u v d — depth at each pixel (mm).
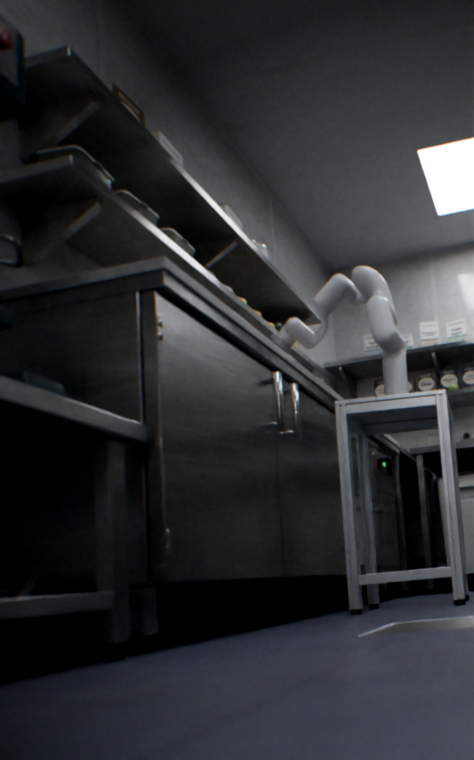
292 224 3435
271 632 1362
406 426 2093
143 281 1164
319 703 479
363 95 2596
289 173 3041
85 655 1205
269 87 2508
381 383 3686
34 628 1465
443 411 1827
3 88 934
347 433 1828
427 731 361
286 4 2160
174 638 1477
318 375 2957
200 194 1975
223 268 2435
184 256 1840
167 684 672
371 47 2365
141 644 1151
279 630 1404
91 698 621
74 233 1660
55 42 1743
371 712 428
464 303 3828
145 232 1686
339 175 3090
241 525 1388
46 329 1197
